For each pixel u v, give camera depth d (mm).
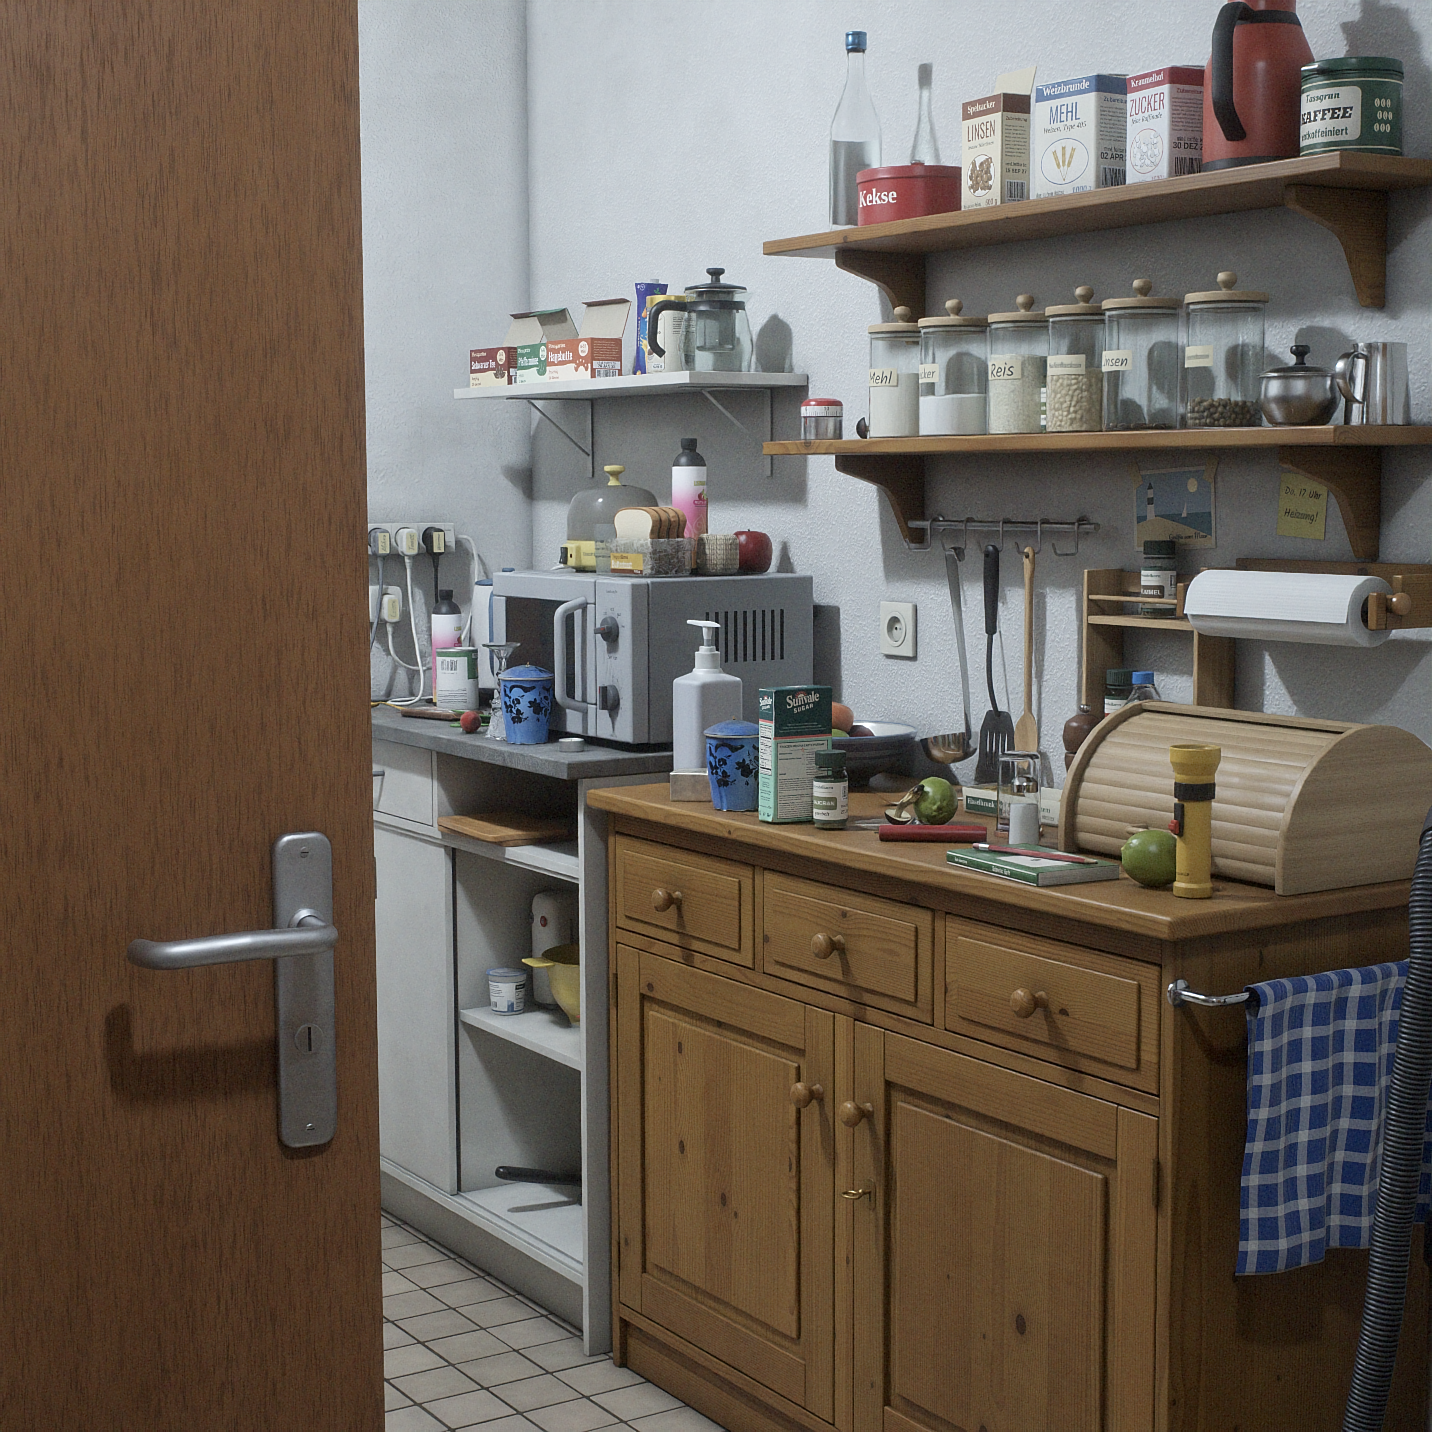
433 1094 3908
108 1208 1553
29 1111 1520
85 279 1493
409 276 4281
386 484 4291
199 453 1541
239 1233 1602
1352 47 2709
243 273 1546
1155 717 2783
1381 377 2574
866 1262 2890
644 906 3287
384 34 4215
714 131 3850
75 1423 1554
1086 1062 2521
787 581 3576
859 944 2855
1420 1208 2562
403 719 3974
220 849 1571
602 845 3422
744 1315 3151
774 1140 3053
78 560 1506
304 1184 1623
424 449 4326
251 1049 1595
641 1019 3330
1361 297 2682
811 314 3649
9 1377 1529
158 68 1505
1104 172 2884
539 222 4369
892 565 3510
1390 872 2564
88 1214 1546
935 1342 2784
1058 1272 2585
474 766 3845
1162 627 2938
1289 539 2836
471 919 3865
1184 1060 2417
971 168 3068
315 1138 1617
